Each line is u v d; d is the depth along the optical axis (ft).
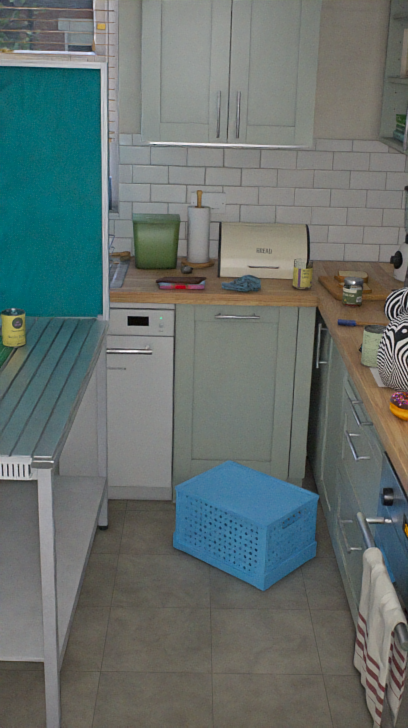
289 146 11.313
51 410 7.854
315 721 8.163
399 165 12.298
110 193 12.632
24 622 8.206
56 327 10.185
